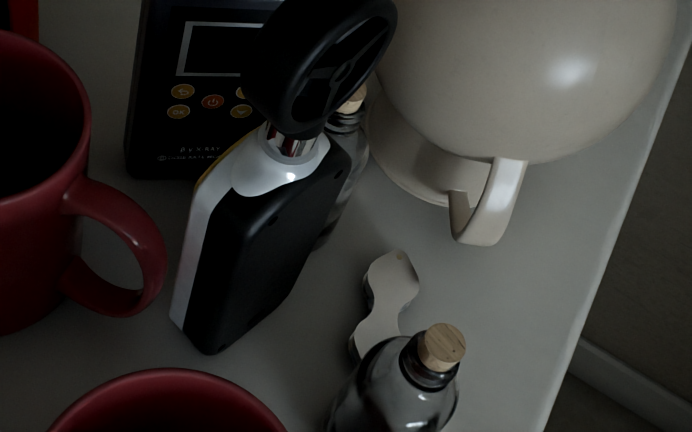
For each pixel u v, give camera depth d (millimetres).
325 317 403
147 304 338
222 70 361
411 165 448
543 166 500
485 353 417
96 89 439
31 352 354
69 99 326
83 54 449
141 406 279
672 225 1222
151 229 313
